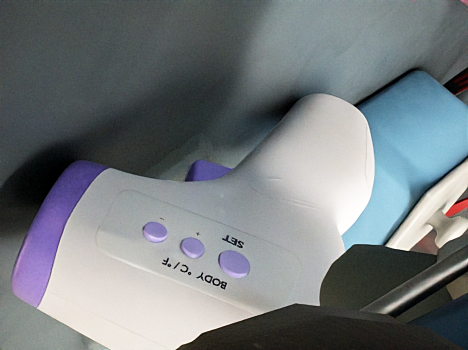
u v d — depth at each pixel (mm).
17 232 216
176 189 206
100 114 202
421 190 355
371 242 391
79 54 175
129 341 186
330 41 289
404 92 391
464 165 363
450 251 137
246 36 232
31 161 193
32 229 181
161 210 193
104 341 190
